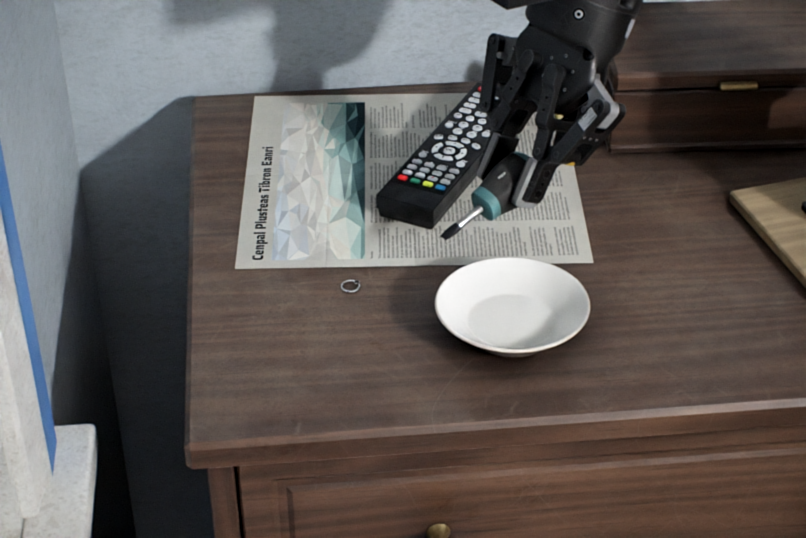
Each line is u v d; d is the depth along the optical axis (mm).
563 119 1120
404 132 1311
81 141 1404
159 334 1544
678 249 1173
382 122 1324
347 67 1387
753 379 1050
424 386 1045
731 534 1123
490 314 1096
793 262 1142
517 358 1069
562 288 1103
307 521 1070
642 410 1026
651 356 1070
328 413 1024
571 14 1065
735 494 1099
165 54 1361
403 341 1085
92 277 1465
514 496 1077
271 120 1328
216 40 1358
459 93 1364
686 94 1252
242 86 1388
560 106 1099
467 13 1368
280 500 1059
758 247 1175
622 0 1076
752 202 1205
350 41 1372
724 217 1208
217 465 1010
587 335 1089
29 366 988
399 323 1101
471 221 1203
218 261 1162
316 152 1286
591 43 1072
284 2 1343
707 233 1190
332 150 1288
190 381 1051
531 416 1021
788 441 1073
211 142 1300
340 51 1377
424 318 1106
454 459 1049
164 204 1453
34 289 1123
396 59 1388
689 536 1120
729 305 1117
